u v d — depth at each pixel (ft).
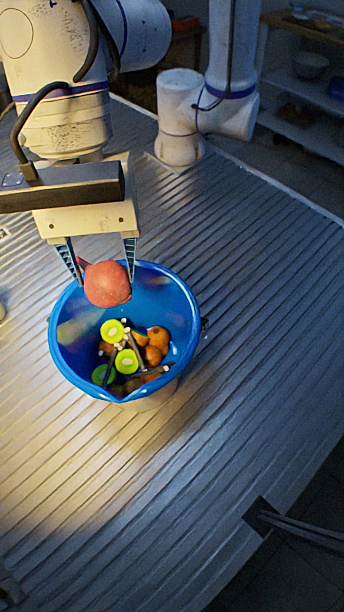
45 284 3.019
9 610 1.916
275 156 7.747
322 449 2.202
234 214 3.459
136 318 2.597
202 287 2.960
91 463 2.184
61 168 0.920
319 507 3.859
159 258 3.150
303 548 3.607
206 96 3.085
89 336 2.331
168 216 3.460
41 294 2.944
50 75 0.852
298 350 2.615
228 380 2.532
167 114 3.382
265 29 5.761
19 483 2.104
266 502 2.001
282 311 2.813
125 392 2.162
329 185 7.164
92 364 2.435
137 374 2.240
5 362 2.591
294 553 3.583
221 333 2.751
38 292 2.956
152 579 1.800
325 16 5.714
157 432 2.305
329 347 2.623
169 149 3.721
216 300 2.883
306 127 7.149
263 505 1.992
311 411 2.379
